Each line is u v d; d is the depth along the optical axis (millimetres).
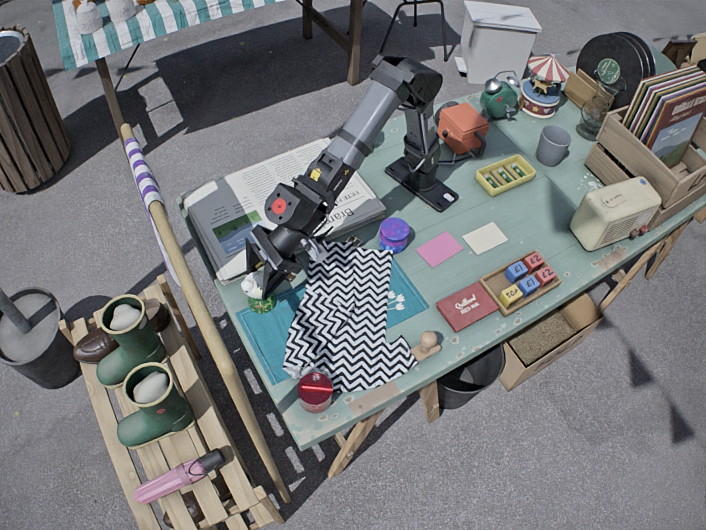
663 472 1630
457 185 1302
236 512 1120
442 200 1256
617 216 1103
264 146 2430
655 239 1264
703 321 2008
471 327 1078
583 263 1188
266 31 3032
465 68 2782
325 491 1584
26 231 2089
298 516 1533
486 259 1178
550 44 3170
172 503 1100
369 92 894
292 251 969
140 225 2135
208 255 1119
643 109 1134
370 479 1614
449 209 1255
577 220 1188
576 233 1206
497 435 1714
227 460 1172
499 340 1090
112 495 1509
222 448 1188
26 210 2158
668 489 1592
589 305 1821
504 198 1287
